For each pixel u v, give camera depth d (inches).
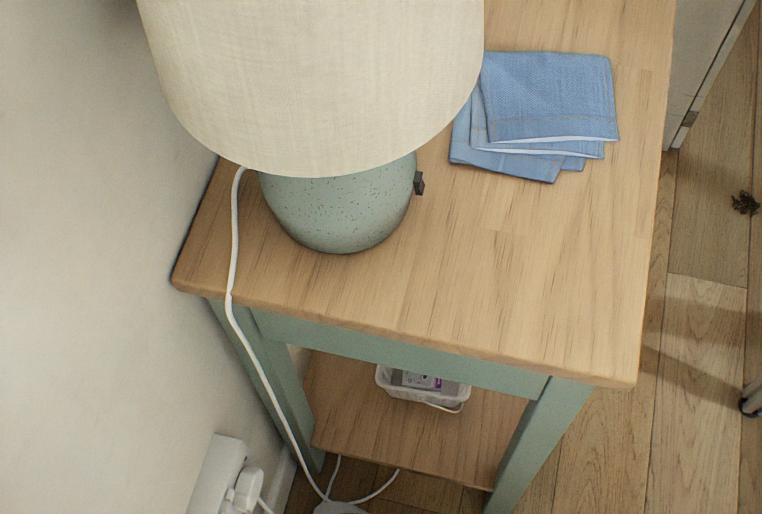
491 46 31.00
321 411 48.30
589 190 27.92
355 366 49.57
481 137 28.60
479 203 27.76
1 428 18.97
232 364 36.40
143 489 28.76
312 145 18.03
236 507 36.15
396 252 26.94
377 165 19.11
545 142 28.45
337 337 29.73
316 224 24.77
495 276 26.46
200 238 27.34
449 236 27.18
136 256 24.25
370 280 26.48
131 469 27.29
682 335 57.94
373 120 17.74
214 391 34.59
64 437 22.12
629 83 30.04
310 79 16.29
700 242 61.42
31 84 17.37
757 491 52.80
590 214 27.47
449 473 46.45
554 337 25.43
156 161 24.27
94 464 24.35
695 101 59.56
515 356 25.19
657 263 60.65
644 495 52.83
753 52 69.92
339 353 31.30
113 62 20.58
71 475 23.01
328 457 54.39
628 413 55.38
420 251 26.94
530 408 32.90
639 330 25.50
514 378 28.94
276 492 49.77
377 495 53.18
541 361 25.09
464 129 28.82
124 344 24.70
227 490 34.92
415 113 18.30
